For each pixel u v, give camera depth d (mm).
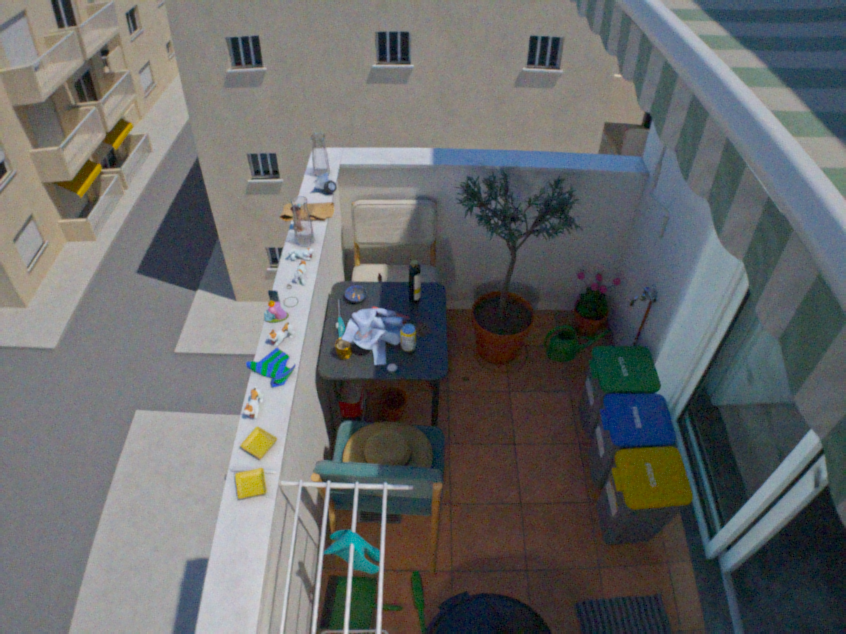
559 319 3547
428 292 2659
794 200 622
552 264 3331
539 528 2618
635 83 1173
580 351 3370
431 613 2344
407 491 2018
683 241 2466
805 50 867
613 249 3241
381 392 2991
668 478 2289
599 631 2266
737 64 837
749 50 877
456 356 3340
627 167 2874
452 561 2511
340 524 2629
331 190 2647
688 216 2409
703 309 2503
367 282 2702
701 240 2289
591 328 3369
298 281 2243
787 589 2332
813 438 1765
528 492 2749
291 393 1886
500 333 3106
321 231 2472
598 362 2727
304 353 2170
